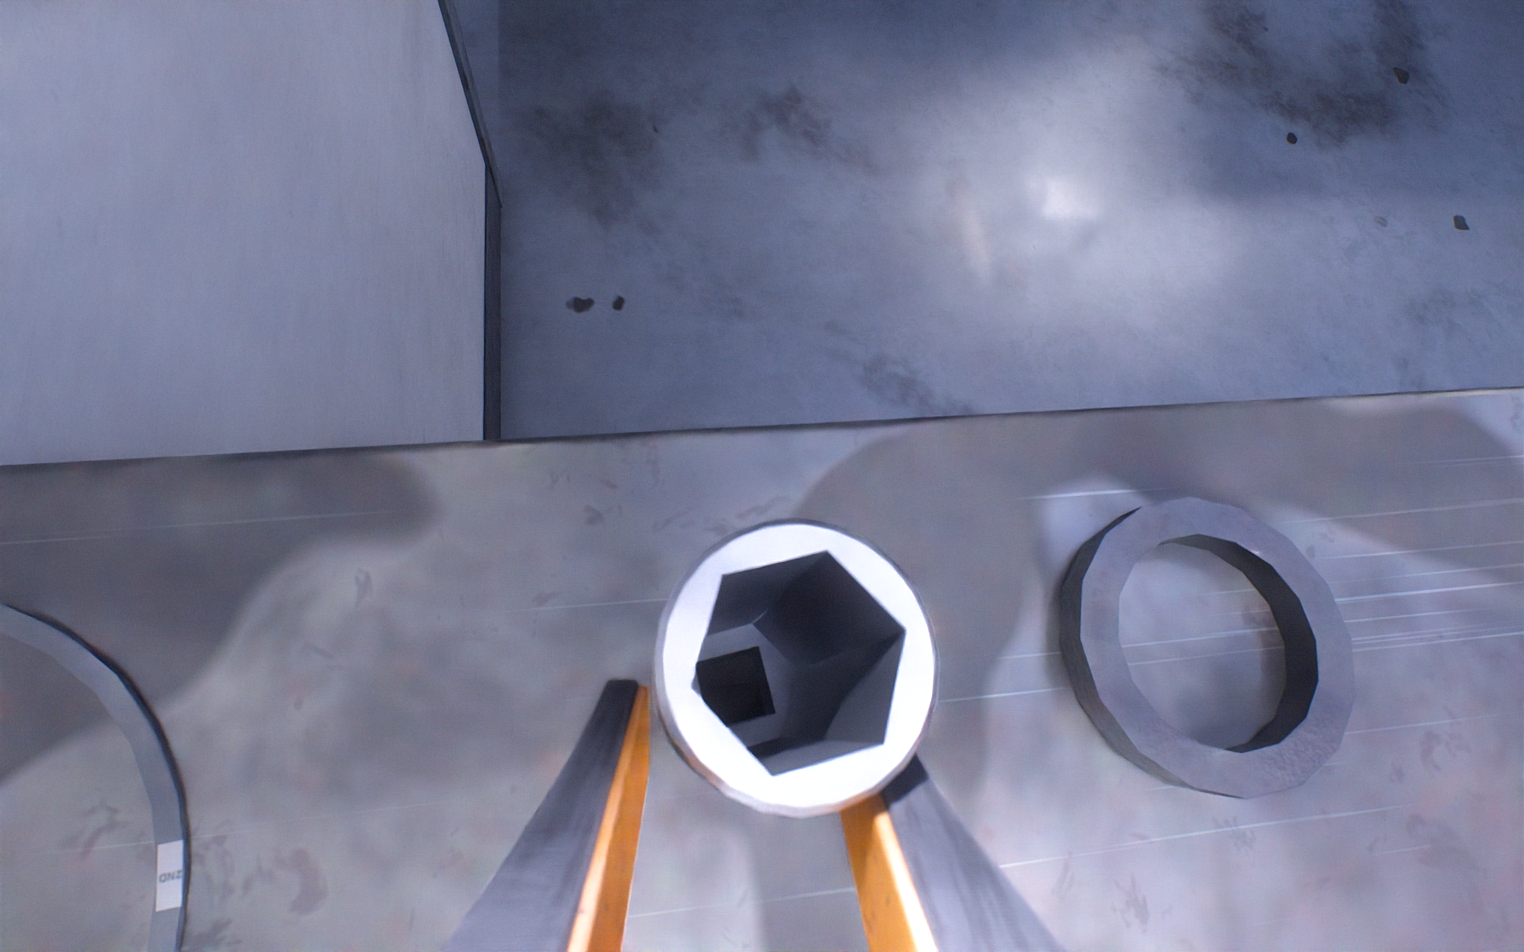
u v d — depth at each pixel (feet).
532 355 3.621
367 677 0.386
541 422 3.521
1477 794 0.438
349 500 0.413
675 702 0.204
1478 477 0.508
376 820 0.367
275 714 0.376
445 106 2.777
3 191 0.756
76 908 0.342
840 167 4.196
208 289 1.119
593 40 4.267
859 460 0.457
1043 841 0.401
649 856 0.376
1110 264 4.211
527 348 3.629
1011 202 4.264
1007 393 3.871
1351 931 0.406
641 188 3.994
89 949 0.338
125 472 0.404
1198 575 0.460
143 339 0.962
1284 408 0.507
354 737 0.377
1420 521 0.492
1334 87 4.878
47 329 0.803
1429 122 4.883
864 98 4.373
